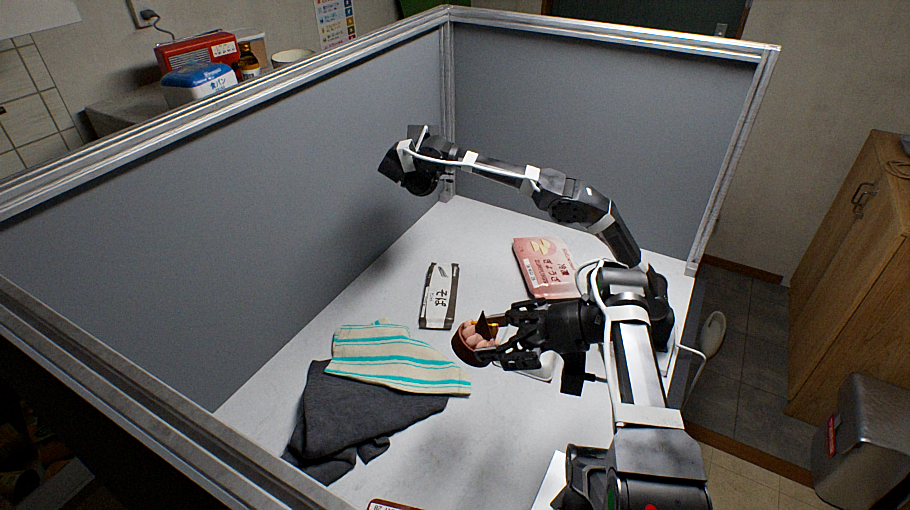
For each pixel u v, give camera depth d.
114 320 0.707
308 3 1.693
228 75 1.036
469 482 0.833
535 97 1.257
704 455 1.759
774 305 2.368
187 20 1.340
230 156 0.805
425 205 1.476
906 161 1.677
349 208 1.141
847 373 1.662
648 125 1.154
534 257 1.263
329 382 0.964
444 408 0.950
